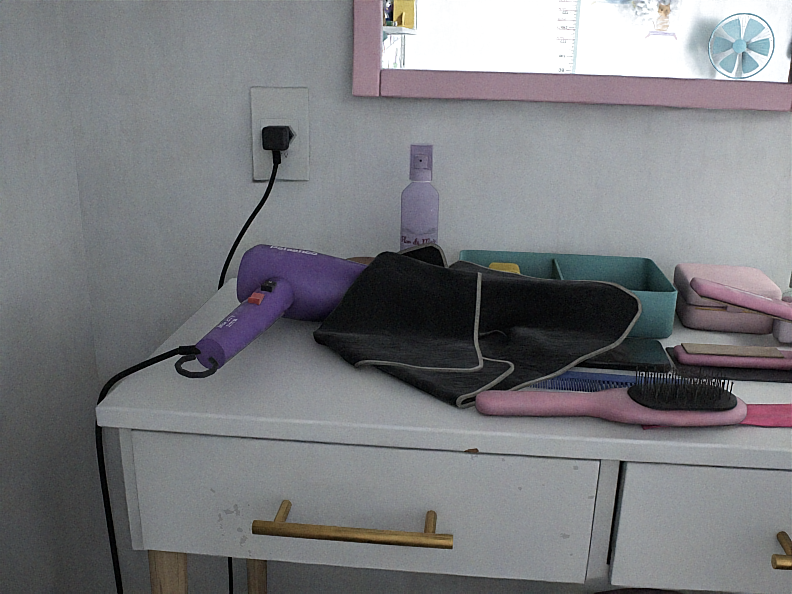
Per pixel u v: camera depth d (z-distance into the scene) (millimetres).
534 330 841
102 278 1090
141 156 1030
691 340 856
